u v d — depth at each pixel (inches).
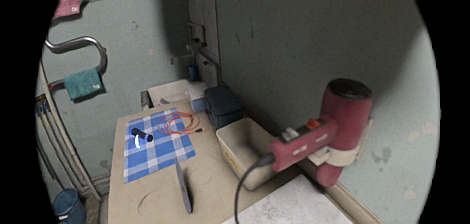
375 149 13.77
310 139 10.43
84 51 43.17
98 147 54.21
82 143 51.16
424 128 10.02
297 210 17.60
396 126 11.88
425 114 9.82
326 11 14.92
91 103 48.73
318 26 16.08
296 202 18.33
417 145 10.65
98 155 55.08
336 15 14.19
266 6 21.91
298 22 18.09
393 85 11.51
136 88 53.81
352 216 16.45
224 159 23.71
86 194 57.38
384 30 11.16
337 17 14.16
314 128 10.74
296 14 18.04
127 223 17.10
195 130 29.73
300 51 18.85
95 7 40.77
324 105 12.10
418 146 10.59
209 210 18.37
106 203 57.82
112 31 44.99
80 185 53.14
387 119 12.41
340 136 11.61
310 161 20.74
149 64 53.12
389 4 10.34
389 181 13.06
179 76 59.04
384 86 12.12
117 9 43.61
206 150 25.74
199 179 21.65
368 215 14.86
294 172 21.89
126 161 24.27
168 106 36.81
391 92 11.75
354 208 16.08
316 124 10.71
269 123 27.26
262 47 24.78
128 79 51.70
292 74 20.78
